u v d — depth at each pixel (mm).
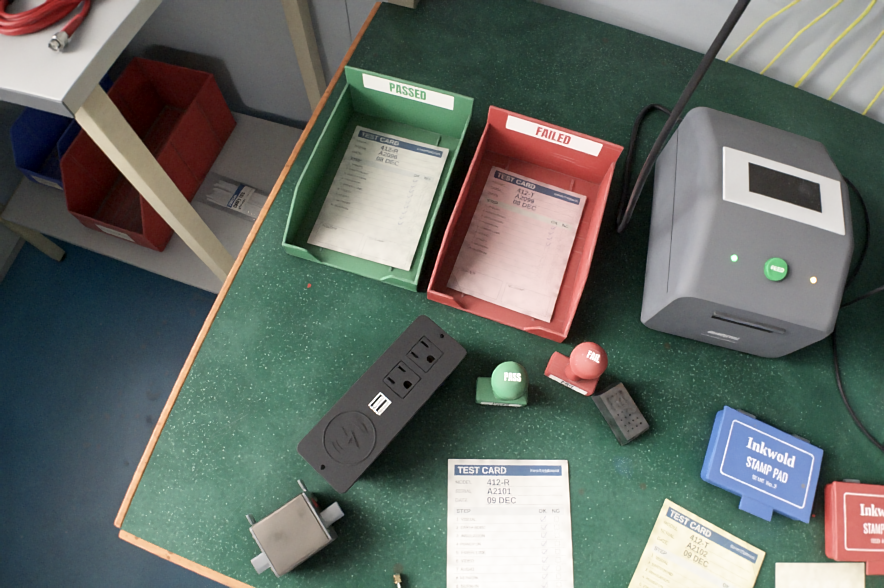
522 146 514
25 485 1019
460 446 433
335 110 495
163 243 970
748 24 604
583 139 476
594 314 482
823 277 382
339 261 483
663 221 463
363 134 533
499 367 391
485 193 515
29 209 993
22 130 947
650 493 427
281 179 517
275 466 419
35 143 992
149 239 924
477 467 427
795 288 384
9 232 1168
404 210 504
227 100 1122
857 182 561
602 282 495
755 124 440
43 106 412
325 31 848
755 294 386
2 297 1169
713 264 386
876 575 406
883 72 582
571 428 443
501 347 466
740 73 609
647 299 458
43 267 1203
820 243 380
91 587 960
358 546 401
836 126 590
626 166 539
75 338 1145
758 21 595
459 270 484
